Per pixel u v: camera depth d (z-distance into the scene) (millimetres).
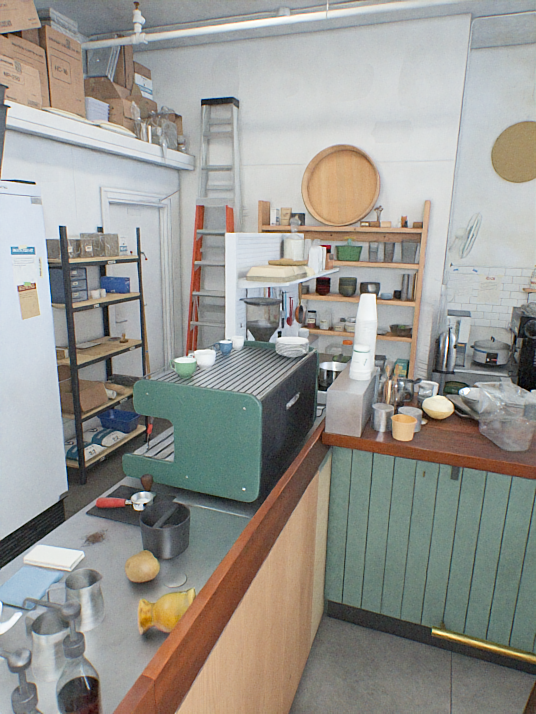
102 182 4048
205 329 5446
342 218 4611
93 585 1153
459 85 4091
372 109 4359
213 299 5327
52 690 1011
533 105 4647
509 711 1961
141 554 1326
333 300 4636
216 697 1167
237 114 4743
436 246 4436
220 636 1154
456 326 4993
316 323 4989
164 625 1126
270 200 4862
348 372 2165
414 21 4097
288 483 1578
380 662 2172
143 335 4134
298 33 4425
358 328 2129
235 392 1607
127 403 4814
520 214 4889
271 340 3319
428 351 4671
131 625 1180
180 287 5404
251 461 1644
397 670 2134
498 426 2063
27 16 3118
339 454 2199
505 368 4894
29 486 2595
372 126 4391
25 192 2378
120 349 3865
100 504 1644
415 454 1851
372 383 2116
